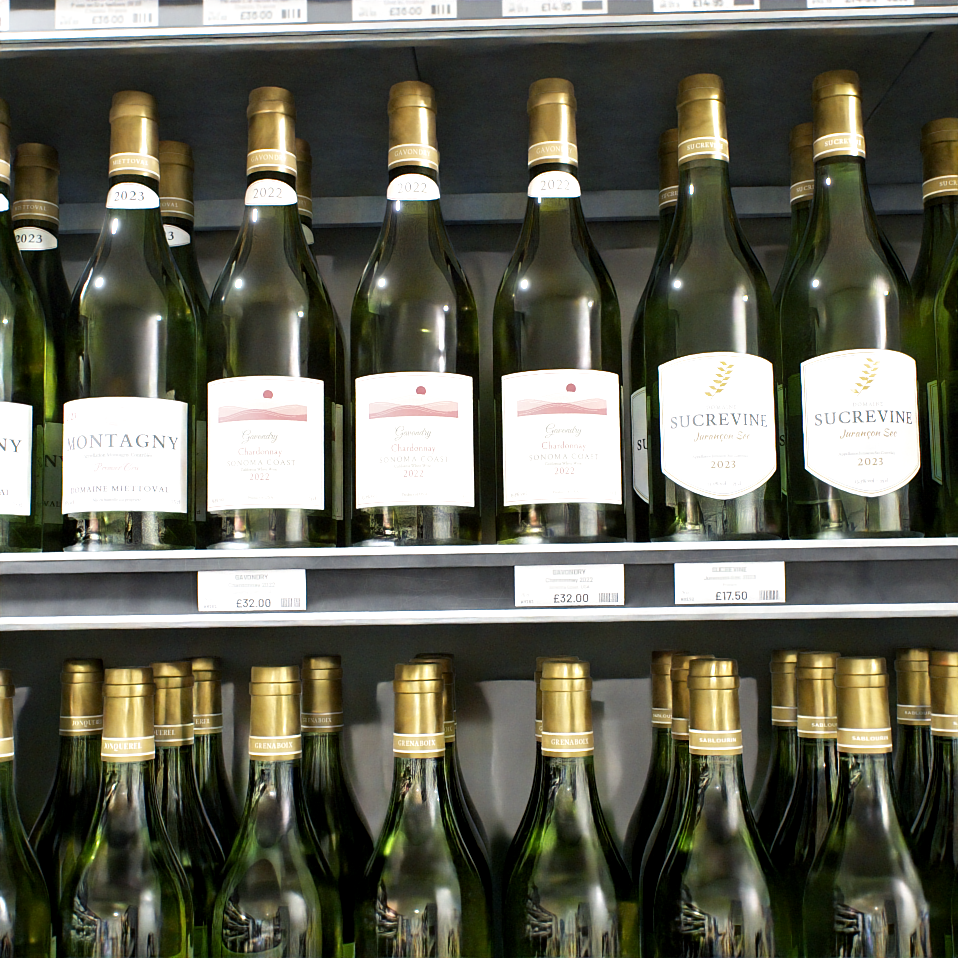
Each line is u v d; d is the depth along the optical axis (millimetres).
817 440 772
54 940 920
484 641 1150
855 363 766
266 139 819
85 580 753
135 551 747
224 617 742
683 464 770
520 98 935
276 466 774
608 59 871
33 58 856
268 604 747
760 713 1136
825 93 812
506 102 942
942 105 960
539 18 772
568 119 817
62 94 915
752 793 1130
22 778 1150
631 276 1179
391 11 781
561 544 740
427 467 767
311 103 938
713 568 740
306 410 785
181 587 751
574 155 818
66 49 788
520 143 1025
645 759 1135
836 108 808
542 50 855
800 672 872
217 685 970
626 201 1143
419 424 769
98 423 779
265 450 774
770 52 864
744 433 766
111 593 752
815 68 890
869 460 759
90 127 978
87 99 925
